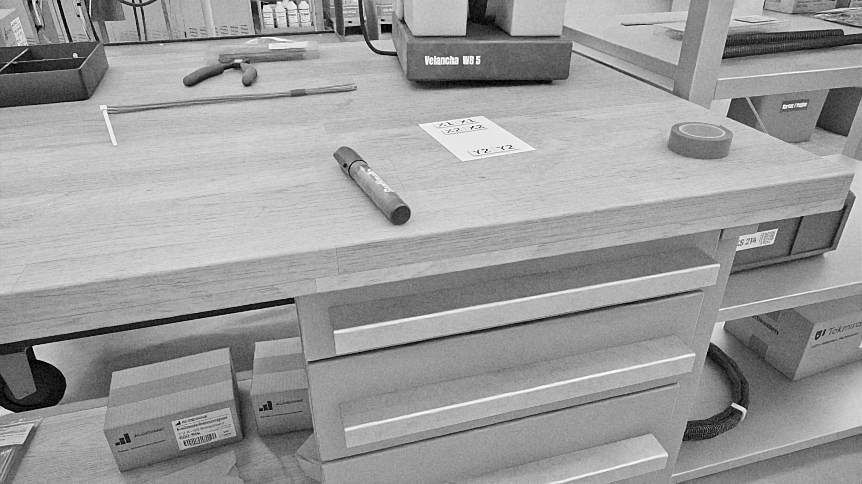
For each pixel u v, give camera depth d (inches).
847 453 52.86
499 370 23.28
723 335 60.15
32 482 41.63
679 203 19.36
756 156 22.23
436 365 22.24
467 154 22.64
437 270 18.00
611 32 40.46
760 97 115.36
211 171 21.46
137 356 65.39
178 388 43.57
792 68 30.97
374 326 18.91
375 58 37.65
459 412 21.86
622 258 22.23
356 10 228.79
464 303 19.85
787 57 33.24
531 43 30.00
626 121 26.03
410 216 18.15
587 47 40.00
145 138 24.68
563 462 26.60
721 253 24.85
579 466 26.40
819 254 43.41
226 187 20.20
